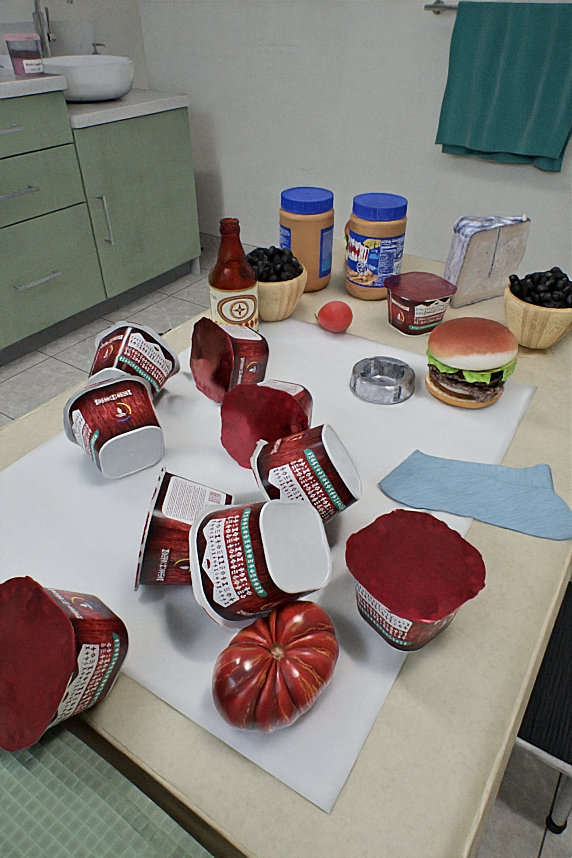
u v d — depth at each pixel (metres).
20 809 0.373
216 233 3.035
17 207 1.912
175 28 2.554
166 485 0.509
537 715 0.931
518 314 0.854
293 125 2.478
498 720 0.446
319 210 0.963
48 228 2.034
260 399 0.628
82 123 1.990
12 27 2.172
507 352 0.718
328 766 0.414
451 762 0.419
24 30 2.211
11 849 0.355
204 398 0.781
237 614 0.450
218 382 0.753
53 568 0.553
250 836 0.385
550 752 0.886
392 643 0.482
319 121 2.404
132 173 2.254
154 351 0.725
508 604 0.526
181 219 2.567
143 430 0.614
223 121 2.661
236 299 0.841
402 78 2.139
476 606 0.524
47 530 0.591
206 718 0.441
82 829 0.365
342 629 0.502
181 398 0.781
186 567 0.498
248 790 0.404
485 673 0.473
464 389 0.744
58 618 0.392
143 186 2.322
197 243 2.710
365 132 2.320
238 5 2.343
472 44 1.890
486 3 1.812
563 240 2.117
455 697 0.457
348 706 0.449
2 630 0.414
